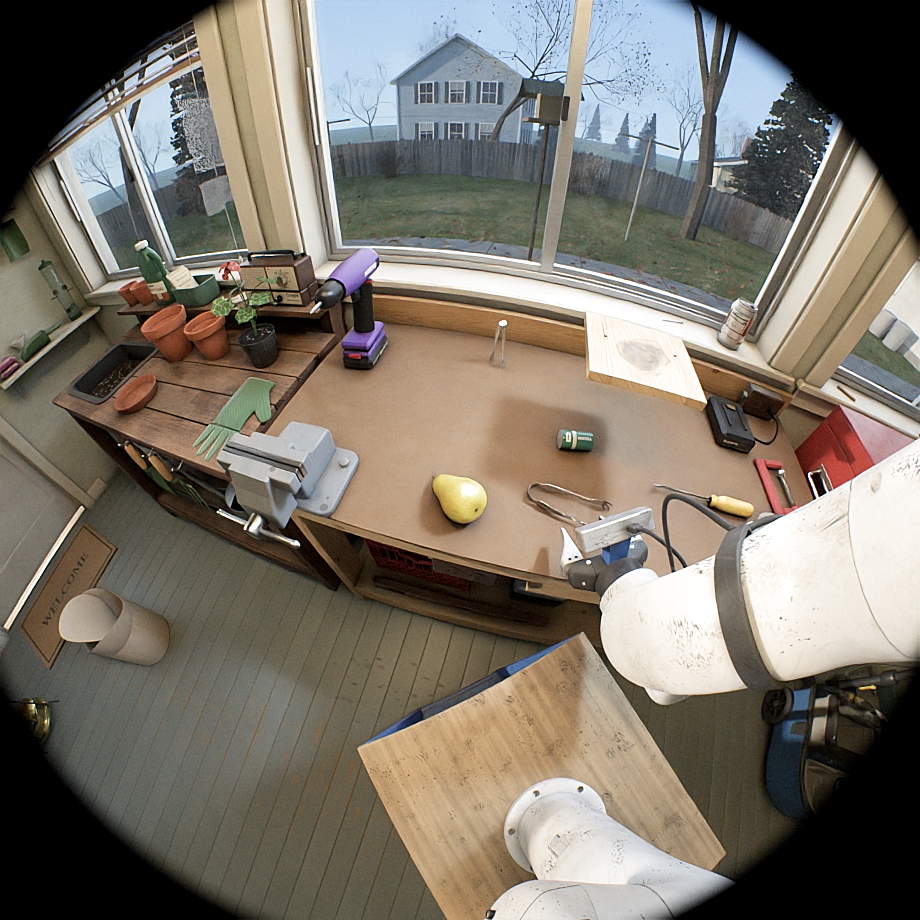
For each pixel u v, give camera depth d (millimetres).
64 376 1125
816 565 92
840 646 77
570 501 539
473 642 1166
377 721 969
